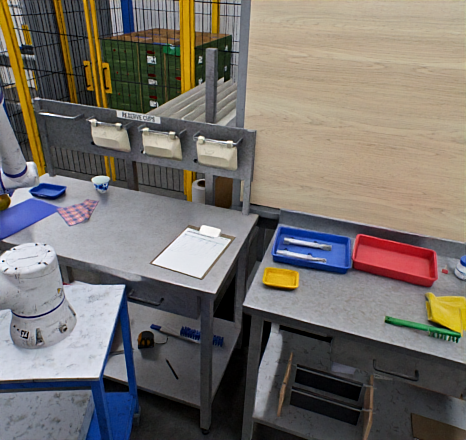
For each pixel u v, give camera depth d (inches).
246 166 71.17
